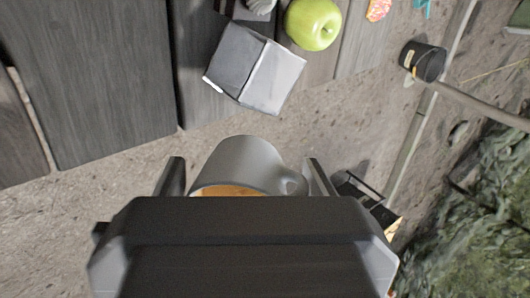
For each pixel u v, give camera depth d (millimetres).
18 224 1116
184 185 185
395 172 3504
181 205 121
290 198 129
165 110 385
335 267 102
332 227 115
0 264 1162
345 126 2315
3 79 265
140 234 106
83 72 303
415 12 2137
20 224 1120
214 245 107
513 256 4698
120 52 317
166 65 356
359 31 554
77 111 318
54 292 1377
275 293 92
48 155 1060
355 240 112
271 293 92
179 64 367
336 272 100
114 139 361
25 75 272
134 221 111
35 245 1200
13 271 1206
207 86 407
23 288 1273
